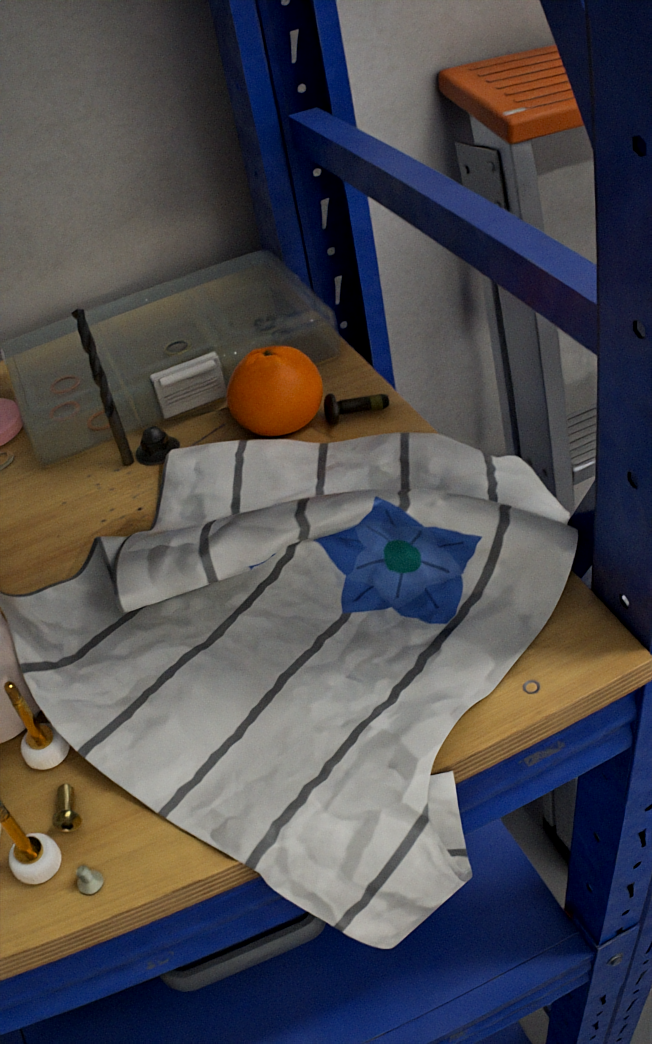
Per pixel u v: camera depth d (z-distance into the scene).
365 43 0.763
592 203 0.950
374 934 0.408
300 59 0.722
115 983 0.435
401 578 0.504
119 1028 0.696
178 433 0.644
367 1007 0.682
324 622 0.494
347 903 0.402
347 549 0.518
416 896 0.407
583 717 0.445
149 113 0.731
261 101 0.681
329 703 0.453
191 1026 0.691
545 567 0.473
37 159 0.716
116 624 0.513
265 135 0.698
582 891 0.667
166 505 0.583
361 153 0.614
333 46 0.676
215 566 0.486
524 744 0.437
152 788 0.432
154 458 0.622
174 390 0.630
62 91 0.693
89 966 0.418
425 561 0.503
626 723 0.480
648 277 0.339
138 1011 0.706
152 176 0.763
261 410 0.595
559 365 0.866
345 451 0.594
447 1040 0.672
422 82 0.804
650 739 0.495
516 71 0.786
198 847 0.410
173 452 0.612
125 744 0.448
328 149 0.655
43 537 0.587
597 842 0.604
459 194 0.541
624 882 0.614
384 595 0.500
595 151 0.335
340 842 0.402
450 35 0.786
